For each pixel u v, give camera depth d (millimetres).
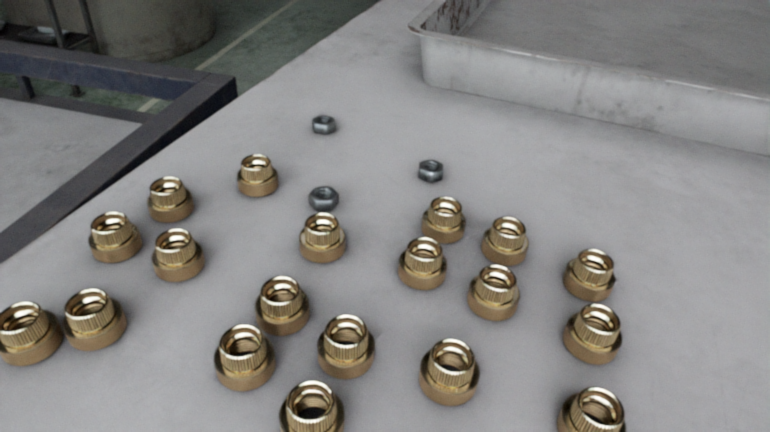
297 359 280
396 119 498
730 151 485
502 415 260
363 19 724
